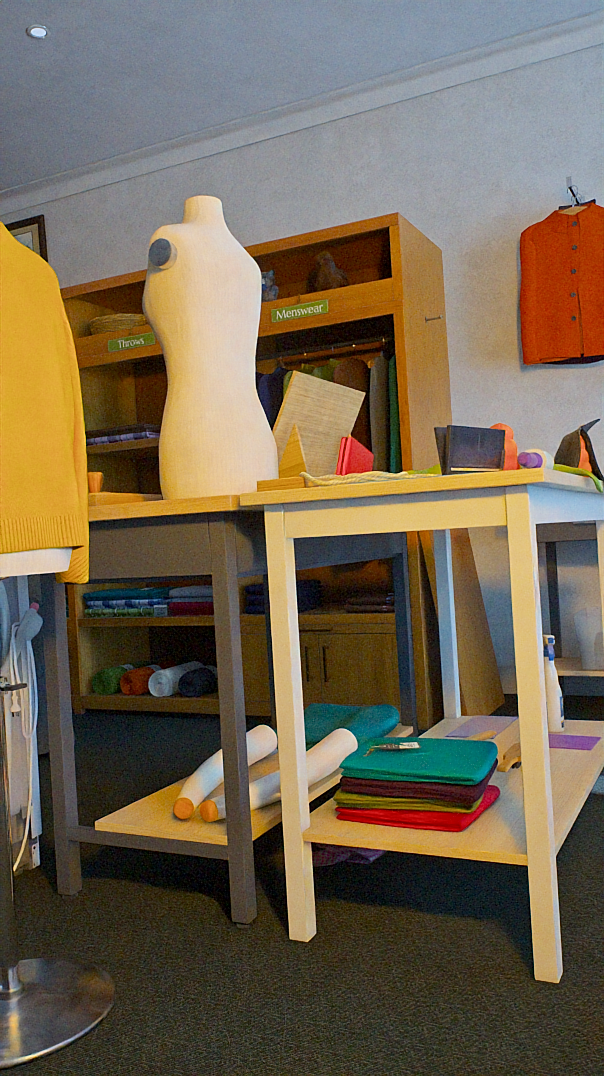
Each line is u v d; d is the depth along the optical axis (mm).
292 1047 1406
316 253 4013
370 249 4002
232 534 1870
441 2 3793
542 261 3914
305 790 1794
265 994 1574
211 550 1859
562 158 4098
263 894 2018
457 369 4336
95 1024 1489
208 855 1877
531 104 4155
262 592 3982
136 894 2061
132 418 4873
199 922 1889
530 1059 1337
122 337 4224
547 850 1555
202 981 1634
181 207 5021
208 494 1871
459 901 1918
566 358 3902
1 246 1521
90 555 2000
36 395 1548
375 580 4301
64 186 5358
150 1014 1530
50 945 1821
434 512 1640
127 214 5187
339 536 2367
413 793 1756
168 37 3935
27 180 5357
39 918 1958
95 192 5286
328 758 2226
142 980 1651
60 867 2057
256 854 2277
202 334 1901
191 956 1736
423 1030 1432
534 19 3962
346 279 3896
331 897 1979
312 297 3781
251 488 1930
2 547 1445
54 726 2057
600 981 1551
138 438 4264
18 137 4796
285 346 4491
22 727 2198
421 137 4393
